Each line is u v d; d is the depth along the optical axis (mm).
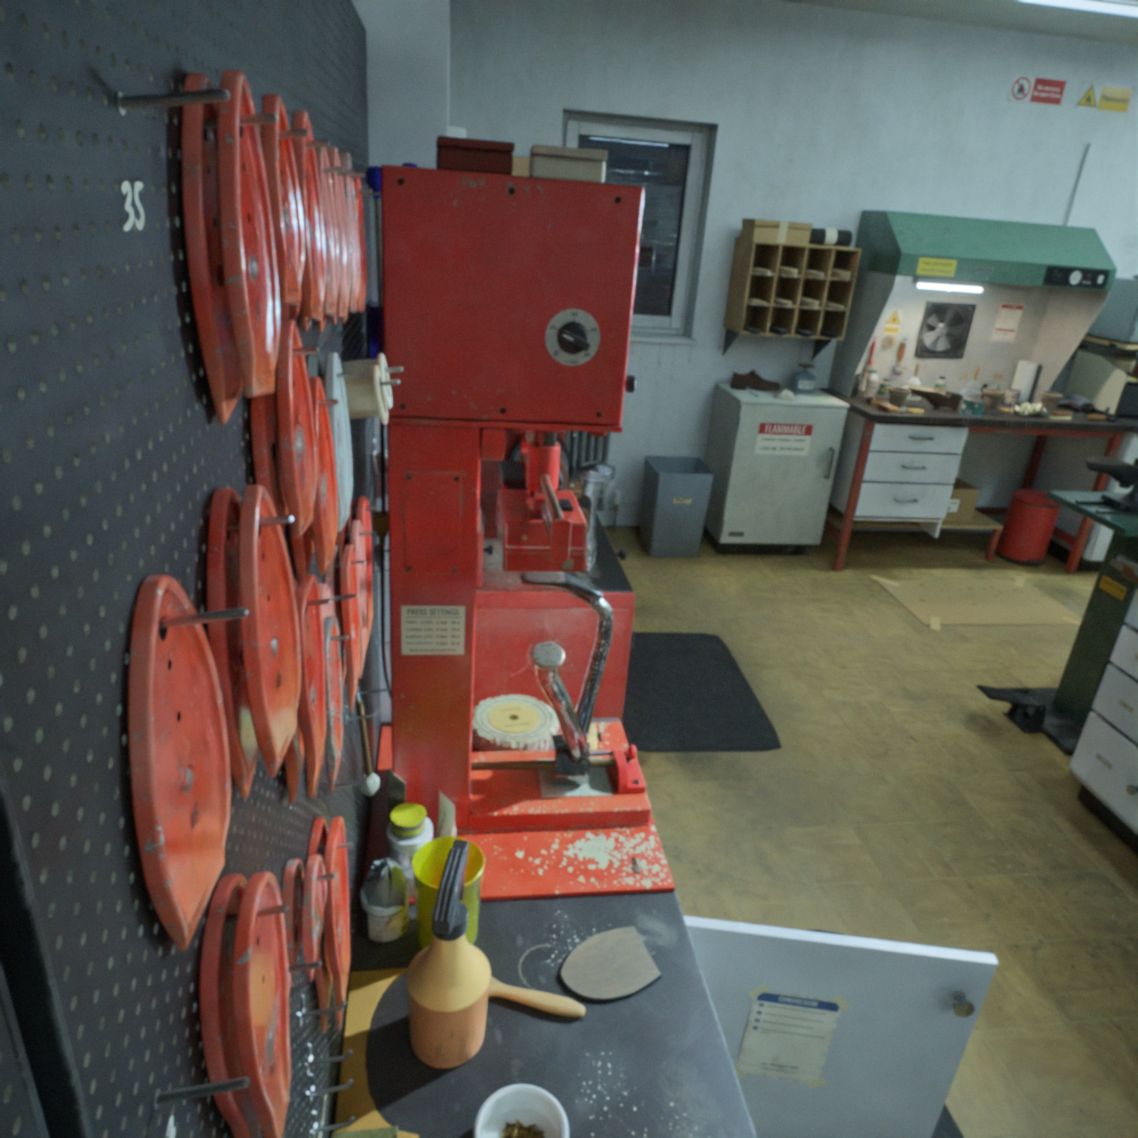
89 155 255
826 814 2691
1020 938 2271
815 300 4352
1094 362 4773
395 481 1034
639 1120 895
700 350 4645
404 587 1094
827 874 2441
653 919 1151
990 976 1178
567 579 1206
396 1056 941
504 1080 924
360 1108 880
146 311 305
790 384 4799
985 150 4422
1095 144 4489
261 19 486
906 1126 1315
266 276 410
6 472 209
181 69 341
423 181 897
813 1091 1302
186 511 355
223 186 340
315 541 588
